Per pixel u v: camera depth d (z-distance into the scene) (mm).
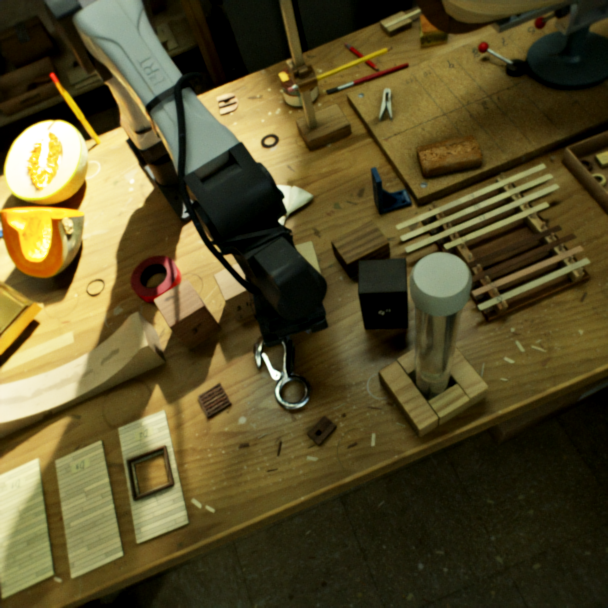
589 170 784
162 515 652
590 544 1245
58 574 643
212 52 2163
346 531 1352
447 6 701
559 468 1336
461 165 803
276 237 512
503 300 675
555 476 1329
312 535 1361
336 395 692
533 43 903
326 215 840
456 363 647
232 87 1035
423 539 1312
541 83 868
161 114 484
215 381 732
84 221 874
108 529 655
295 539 1364
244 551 1371
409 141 861
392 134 875
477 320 708
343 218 831
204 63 2411
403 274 645
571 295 702
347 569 1309
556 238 737
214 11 2520
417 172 826
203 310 712
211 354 754
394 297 646
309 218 843
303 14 1598
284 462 661
